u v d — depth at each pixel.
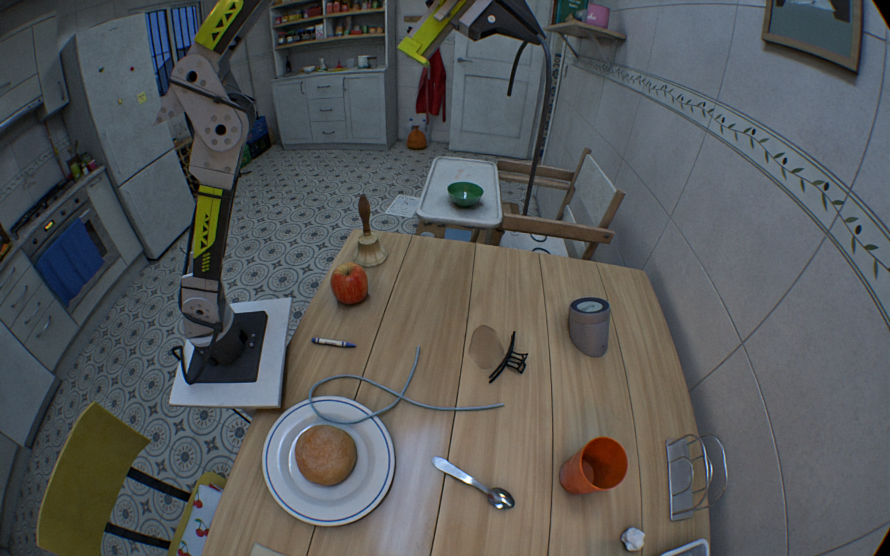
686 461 0.345
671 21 0.476
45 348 0.783
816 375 0.168
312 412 0.419
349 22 2.360
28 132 0.581
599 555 0.268
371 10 2.124
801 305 0.221
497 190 0.926
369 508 0.322
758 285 0.324
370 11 2.132
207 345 0.380
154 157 1.518
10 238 0.600
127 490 0.681
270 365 0.449
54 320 0.874
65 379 0.937
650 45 0.620
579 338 0.522
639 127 0.774
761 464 0.220
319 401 0.431
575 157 1.455
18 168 0.585
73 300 1.028
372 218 2.148
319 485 0.348
